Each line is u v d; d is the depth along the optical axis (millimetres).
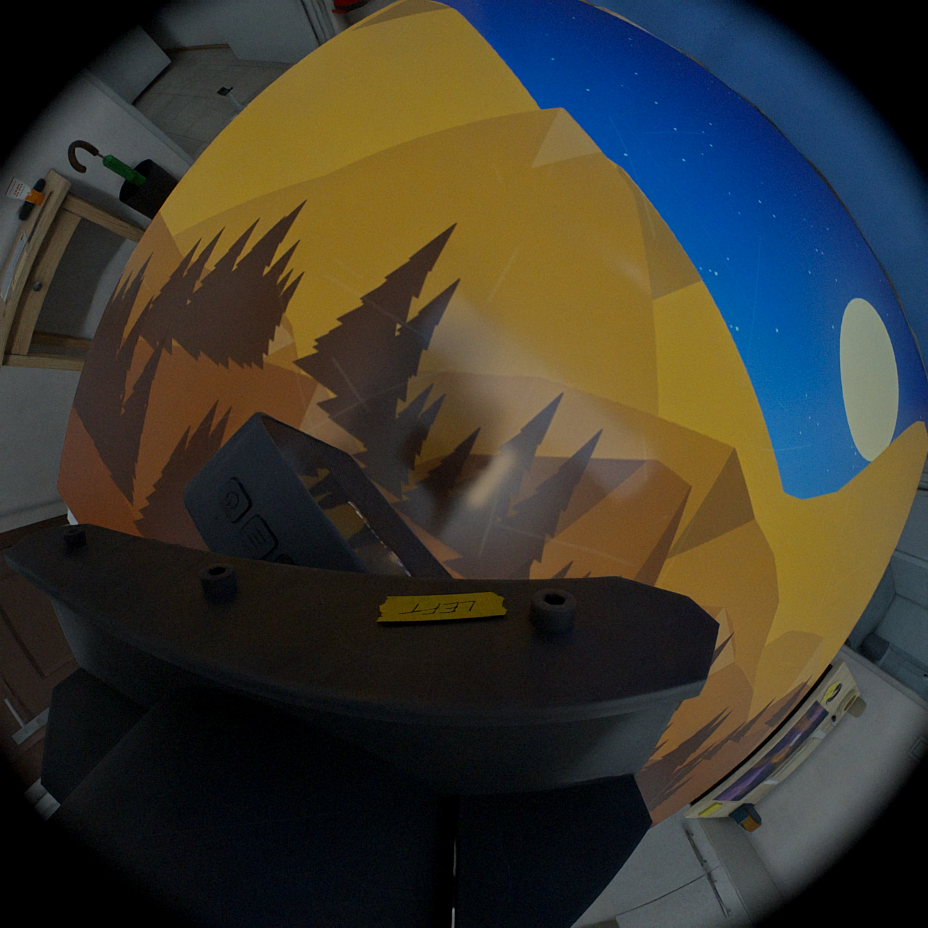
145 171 620
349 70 235
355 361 289
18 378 588
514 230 271
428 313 283
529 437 296
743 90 202
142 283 275
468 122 251
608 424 293
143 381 292
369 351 288
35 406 730
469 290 280
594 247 271
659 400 289
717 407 288
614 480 300
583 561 310
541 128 251
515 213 268
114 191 580
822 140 169
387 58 232
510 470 300
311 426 297
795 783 509
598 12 198
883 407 277
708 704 341
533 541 308
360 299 282
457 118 251
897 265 206
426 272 278
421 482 302
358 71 235
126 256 841
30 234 301
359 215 270
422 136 255
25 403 667
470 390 292
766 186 243
